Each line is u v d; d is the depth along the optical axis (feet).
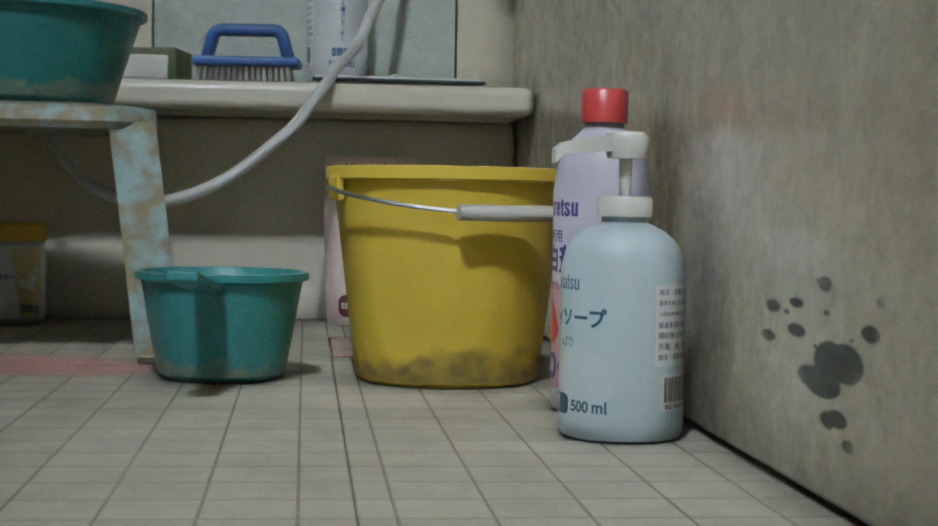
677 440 3.412
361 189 4.255
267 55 6.644
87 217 6.443
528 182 4.223
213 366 4.251
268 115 6.309
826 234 2.670
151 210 4.801
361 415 3.719
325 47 6.289
